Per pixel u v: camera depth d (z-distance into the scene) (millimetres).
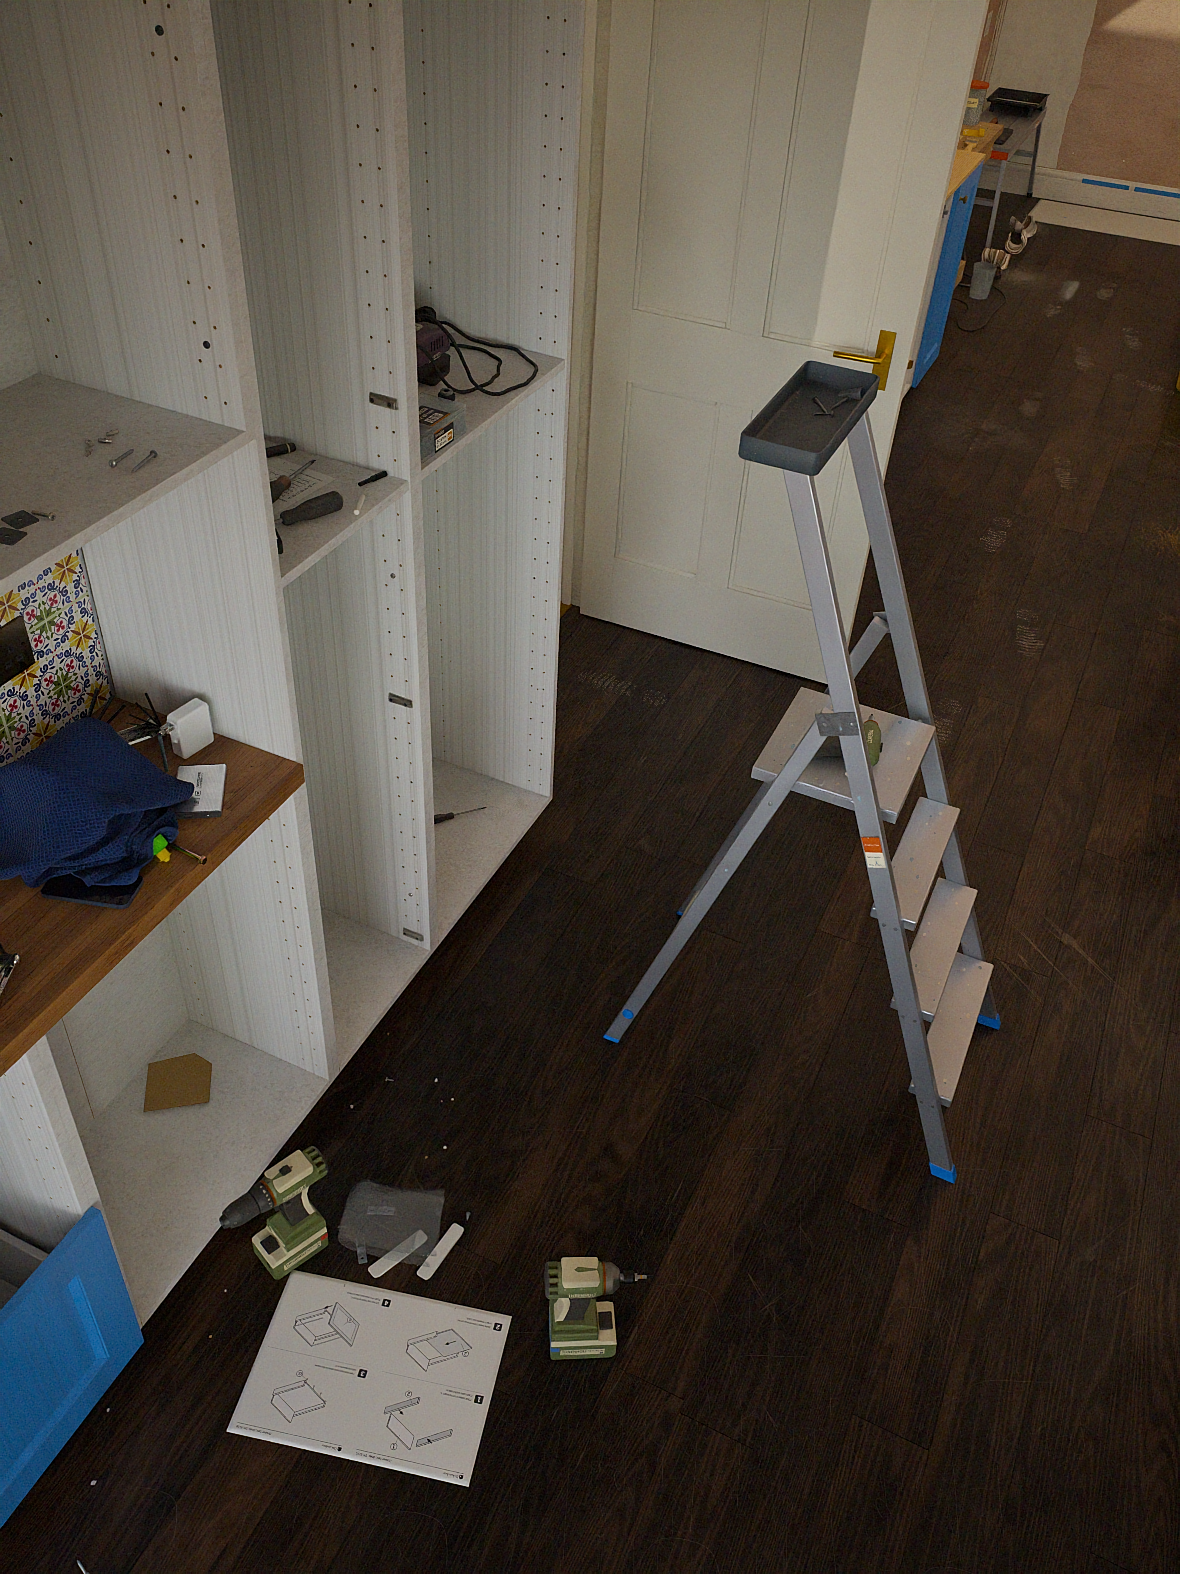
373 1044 2846
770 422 2097
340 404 2159
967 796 3595
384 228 1938
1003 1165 2692
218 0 1848
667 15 3083
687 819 3464
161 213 1604
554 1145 2672
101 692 2207
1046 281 6837
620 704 3841
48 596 2026
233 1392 2265
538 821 3428
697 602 3981
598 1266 2222
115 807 1897
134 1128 2542
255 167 1974
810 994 3017
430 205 2548
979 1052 2913
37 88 1579
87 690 2174
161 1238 2370
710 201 3286
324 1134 2666
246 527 1875
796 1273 2484
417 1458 2197
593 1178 2618
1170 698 4001
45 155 1630
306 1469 2176
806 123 3092
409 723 2535
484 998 2960
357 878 2893
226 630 2022
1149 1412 2321
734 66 3086
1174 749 3805
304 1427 2226
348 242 1978
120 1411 2234
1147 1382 2362
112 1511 2116
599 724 3762
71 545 1518
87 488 1605
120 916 1853
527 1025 2906
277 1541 2093
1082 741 3813
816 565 2053
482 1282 2439
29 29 1537
